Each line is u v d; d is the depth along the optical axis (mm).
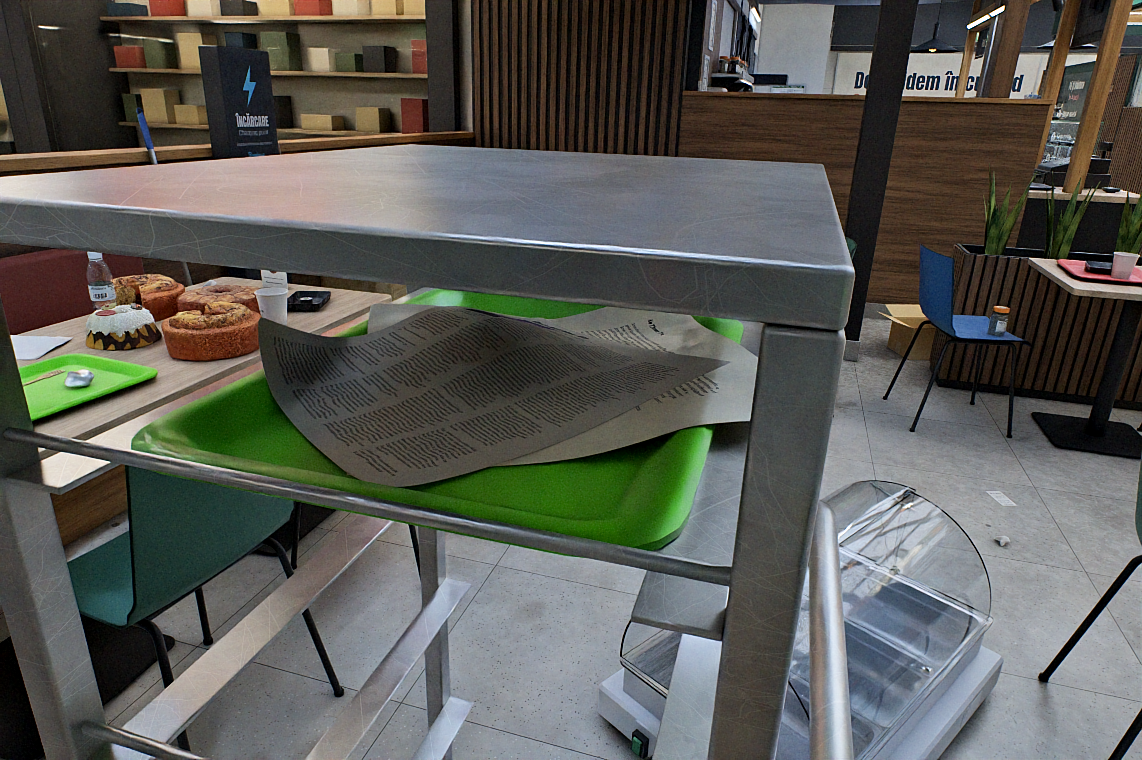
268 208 291
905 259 5049
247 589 2162
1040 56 12793
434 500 341
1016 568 2374
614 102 5257
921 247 3408
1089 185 5097
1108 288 2921
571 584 2228
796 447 235
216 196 321
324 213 282
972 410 3644
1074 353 3692
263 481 323
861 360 4334
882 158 3936
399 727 1702
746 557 253
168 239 282
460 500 342
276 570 2252
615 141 5361
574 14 5143
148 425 409
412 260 254
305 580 602
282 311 2063
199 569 1380
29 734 1634
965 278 3727
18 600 391
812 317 220
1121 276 3024
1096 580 2324
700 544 327
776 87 9983
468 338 541
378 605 2110
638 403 477
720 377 505
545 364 526
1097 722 1775
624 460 424
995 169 4717
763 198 374
